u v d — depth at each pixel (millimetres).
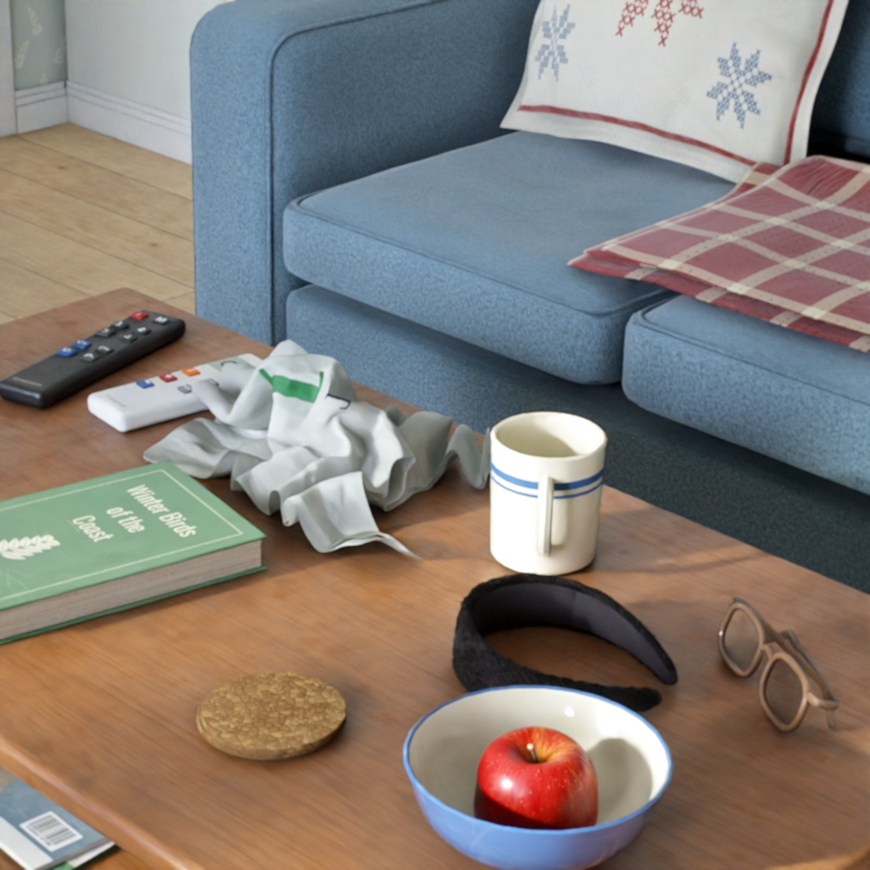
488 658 1338
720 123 2353
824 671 1400
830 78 2452
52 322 1923
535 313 2126
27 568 1445
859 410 1885
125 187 3700
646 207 2329
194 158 2455
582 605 1428
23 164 3804
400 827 1230
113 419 1711
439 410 2310
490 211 2308
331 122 2412
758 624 1376
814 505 1989
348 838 1219
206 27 2385
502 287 2153
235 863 1195
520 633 1436
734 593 1494
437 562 1525
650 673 1393
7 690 1354
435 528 1573
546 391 2199
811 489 1998
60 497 1543
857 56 2428
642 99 2394
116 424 1709
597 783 1200
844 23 2432
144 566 1452
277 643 1416
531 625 1441
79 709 1336
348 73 2407
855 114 2445
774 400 1946
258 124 2366
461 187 2368
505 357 2266
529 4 2597
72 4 3955
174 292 3247
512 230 2255
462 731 1248
